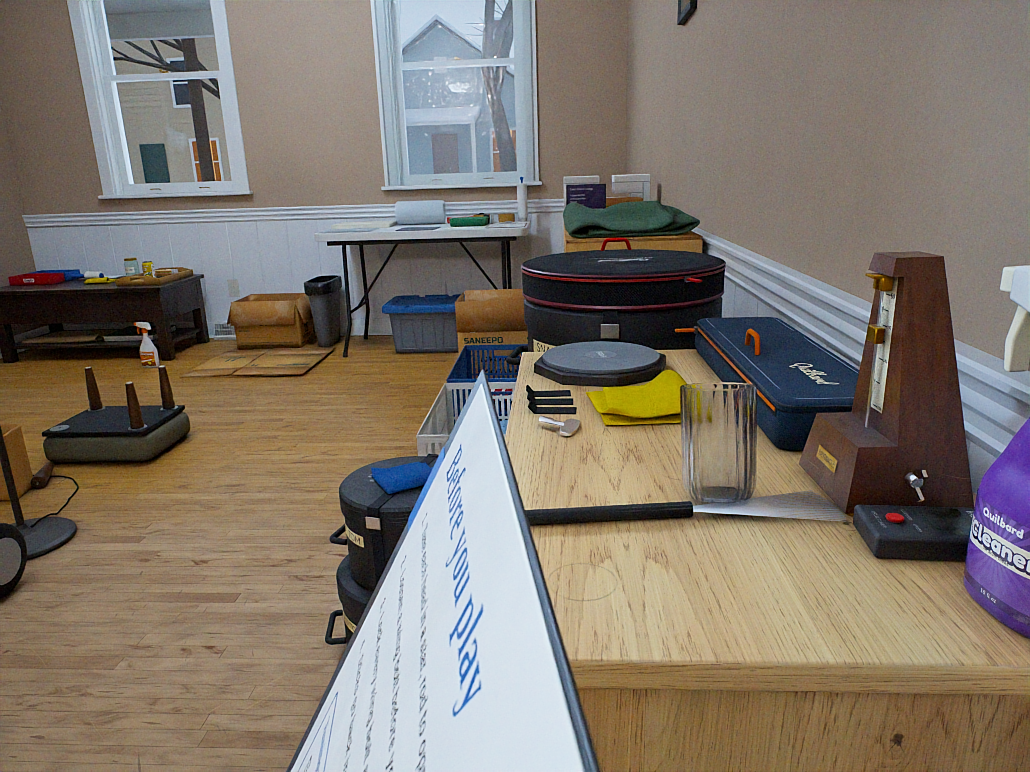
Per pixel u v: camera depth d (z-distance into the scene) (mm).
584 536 602
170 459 2872
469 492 253
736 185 1725
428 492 326
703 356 1119
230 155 4781
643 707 472
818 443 679
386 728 227
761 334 1039
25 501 2534
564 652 137
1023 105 655
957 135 764
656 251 1511
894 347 606
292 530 2262
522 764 130
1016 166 666
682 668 448
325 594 1910
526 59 4429
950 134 778
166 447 2940
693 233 1997
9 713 1517
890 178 921
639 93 3781
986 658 441
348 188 4734
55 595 1948
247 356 4428
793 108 1298
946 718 460
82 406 3595
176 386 3890
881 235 949
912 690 442
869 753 472
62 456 2838
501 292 3764
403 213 4740
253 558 2103
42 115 4718
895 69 903
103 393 3805
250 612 1842
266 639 1732
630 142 4295
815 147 1189
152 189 4846
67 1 4492
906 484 608
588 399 957
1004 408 650
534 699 137
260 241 4858
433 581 249
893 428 612
